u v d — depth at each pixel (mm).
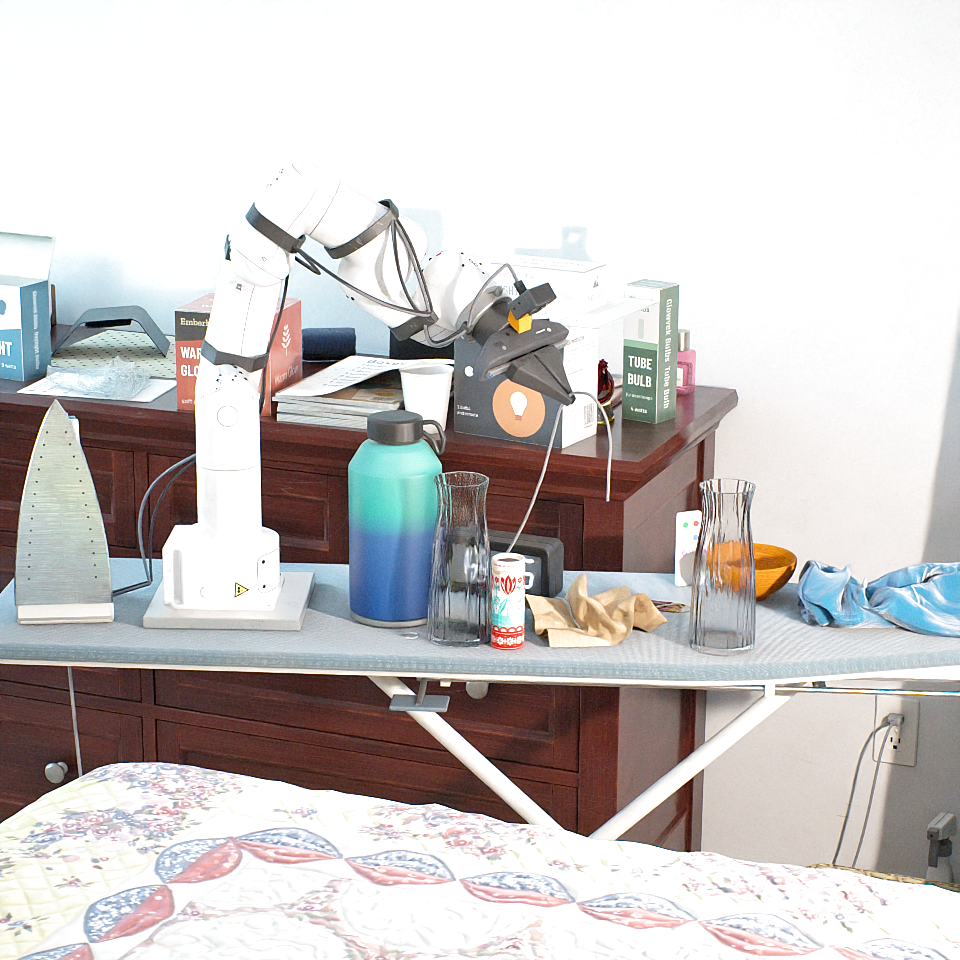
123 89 4086
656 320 3525
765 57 3656
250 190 4042
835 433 3761
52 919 2139
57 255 4216
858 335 3708
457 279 2975
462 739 3143
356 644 2954
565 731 3543
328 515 3605
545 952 2079
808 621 3026
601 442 3458
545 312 3408
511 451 3423
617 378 3812
